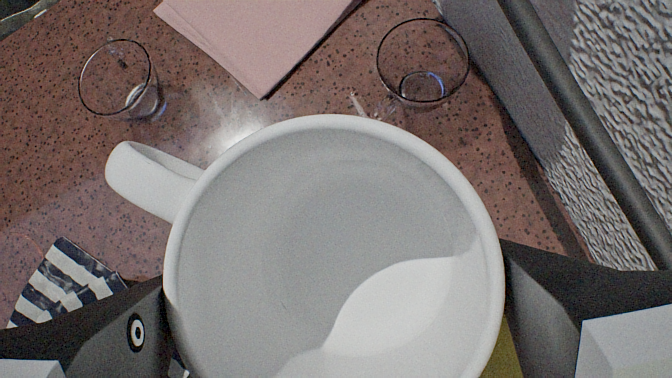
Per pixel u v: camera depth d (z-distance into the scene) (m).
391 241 0.192
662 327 0.065
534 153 0.396
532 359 0.097
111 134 0.442
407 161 0.137
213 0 0.453
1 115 0.465
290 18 0.438
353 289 0.193
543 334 0.089
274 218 0.194
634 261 0.310
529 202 0.385
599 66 0.248
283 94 0.430
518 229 0.381
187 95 0.441
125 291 0.116
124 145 0.136
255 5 0.448
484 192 0.391
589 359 0.067
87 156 0.440
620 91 0.241
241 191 0.144
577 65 0.269
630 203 0.198
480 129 0.403
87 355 0.083
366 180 0.194
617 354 0.062
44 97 0.462
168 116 0.439
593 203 0.334
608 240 0.336
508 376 0.304
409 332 0.185
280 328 0.181
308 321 0.193
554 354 0.083
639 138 0.244
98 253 0.417
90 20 0.477
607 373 0.061
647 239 0.195
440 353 0.141
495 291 0.111
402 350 0.174
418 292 0.190
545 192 0.385
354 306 0.192
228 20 0.446
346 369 0.168
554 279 0.091
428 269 0.190
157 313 0.115
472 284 0.136
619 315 0.069
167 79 0.448
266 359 0.151
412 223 0.192
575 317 0.075
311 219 0.196
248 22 0.443
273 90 0.432
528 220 0.382
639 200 0.196
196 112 0.436
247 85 0.433
